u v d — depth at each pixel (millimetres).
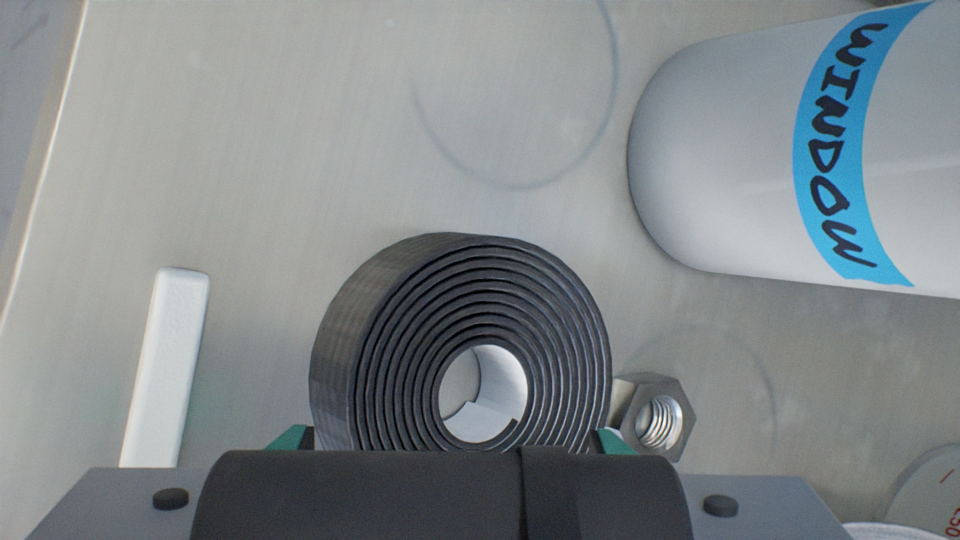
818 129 294
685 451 396
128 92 288
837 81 292
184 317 292
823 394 430
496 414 329
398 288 301
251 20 303
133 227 291
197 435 305
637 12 369
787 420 421
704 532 178
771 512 186
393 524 145
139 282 293
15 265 278
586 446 336
